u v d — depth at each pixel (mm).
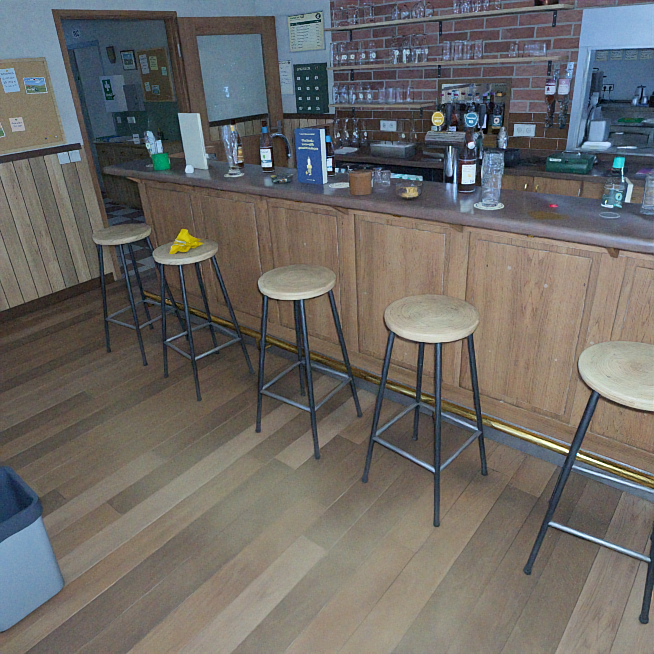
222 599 1751
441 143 2282
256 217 2871
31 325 3817
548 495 2077
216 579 1822
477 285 2151
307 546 1929
